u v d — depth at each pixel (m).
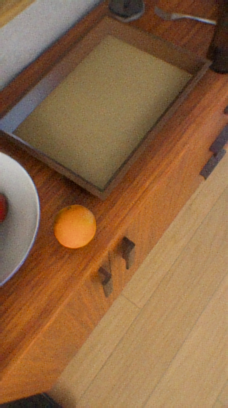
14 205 0.647
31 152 0.691
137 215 0.720
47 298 0.609
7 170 0.644
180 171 0.851
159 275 1.410
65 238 0.594
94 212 0.678
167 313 1.347
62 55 0.803
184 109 0.782
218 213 1.522
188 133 0.754
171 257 1.441
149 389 1.238
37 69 0.840
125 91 0.796
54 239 0.656
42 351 0.687
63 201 0.689
